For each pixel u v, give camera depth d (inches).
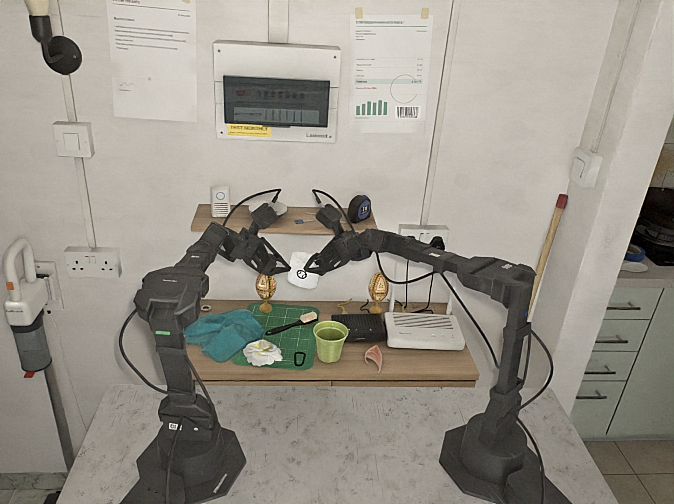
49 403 75.01
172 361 37.30
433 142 61.21
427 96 59.27
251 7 54.00
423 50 56.98
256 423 49.29
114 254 63.85
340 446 47.58
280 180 62.51
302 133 57.46
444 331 63.53
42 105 56.89
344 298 70.50
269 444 47.29
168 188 62.01
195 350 59.96
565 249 65.70
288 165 61.75
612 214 59.49
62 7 52.84
